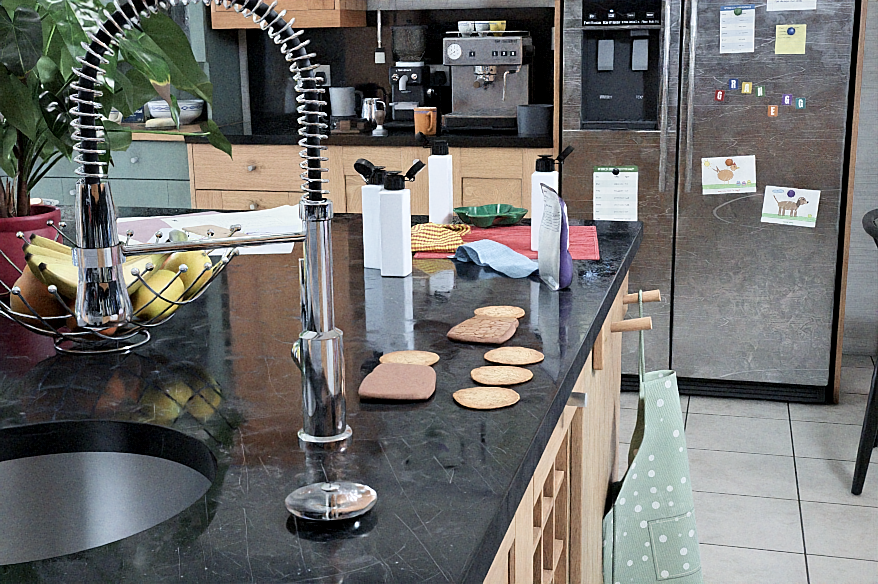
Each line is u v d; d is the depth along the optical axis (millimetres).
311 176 1033
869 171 4307
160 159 4532
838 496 3155
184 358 1369
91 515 1181
